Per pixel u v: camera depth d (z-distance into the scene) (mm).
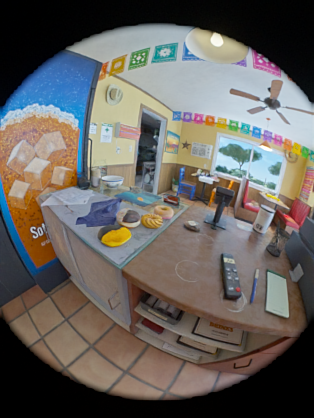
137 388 301
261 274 304
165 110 2687
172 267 331
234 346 273
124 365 466
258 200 3293
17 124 325
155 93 1963
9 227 463
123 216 443
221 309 217
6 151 334
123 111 1737
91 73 524
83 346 519
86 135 802
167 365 500
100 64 518
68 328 609
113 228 382
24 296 646
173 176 4430
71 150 747
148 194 844
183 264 344
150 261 342
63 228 497
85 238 380
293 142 1884
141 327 541
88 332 645
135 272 301
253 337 259
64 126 615
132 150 2318
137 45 591
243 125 2282
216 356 362
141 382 353
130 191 858
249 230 564
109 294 509
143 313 432
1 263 465
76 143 758
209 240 461
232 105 1745
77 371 307
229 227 572
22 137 394
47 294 806
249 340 266
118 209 565
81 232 402
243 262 359
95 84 615
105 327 732
